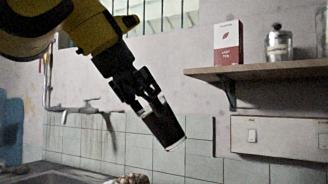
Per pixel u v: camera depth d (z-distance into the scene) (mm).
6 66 1541
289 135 628
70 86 1189
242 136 691
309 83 652
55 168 1089
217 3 808
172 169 844
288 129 630
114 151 993
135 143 938
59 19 319
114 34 374
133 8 1173
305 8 668
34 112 1340
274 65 504
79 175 989
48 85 1287
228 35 597
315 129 598
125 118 973
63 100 1211
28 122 1365
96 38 360
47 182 1001
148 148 904
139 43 975
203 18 831
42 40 325
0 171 975
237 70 544
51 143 1221
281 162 675
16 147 1415
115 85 468
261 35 726
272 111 696
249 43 743
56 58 1264
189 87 843
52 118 1230
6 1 275
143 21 1089
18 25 285
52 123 1227
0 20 278
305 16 667
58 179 991
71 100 1178
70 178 954
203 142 789
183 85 856
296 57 672
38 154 1294
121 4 1261
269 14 718
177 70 873
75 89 1167
